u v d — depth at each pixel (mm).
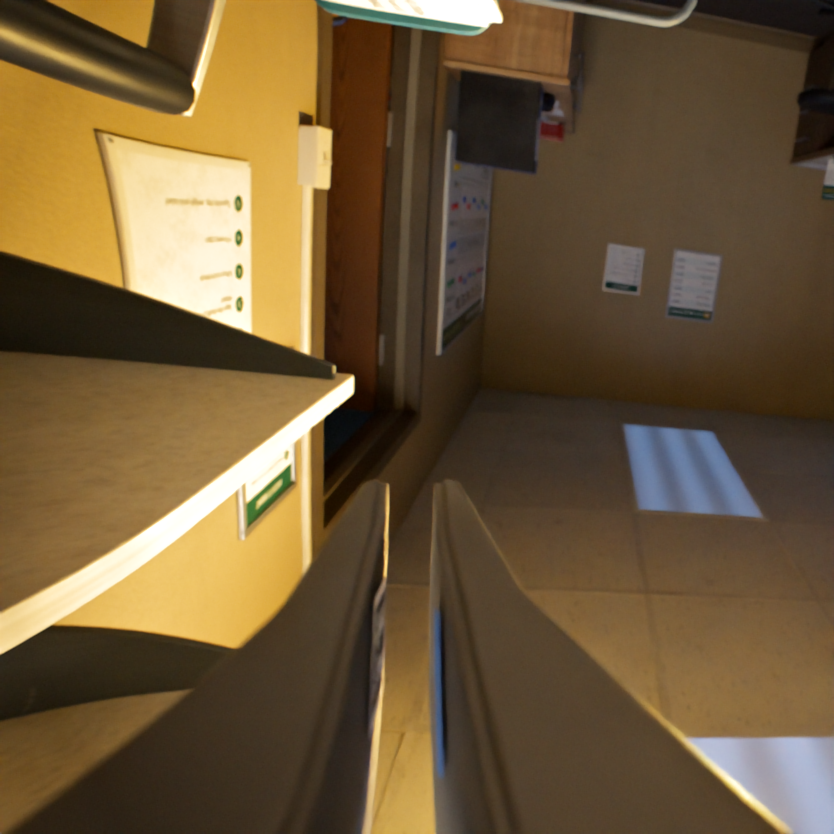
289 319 1259
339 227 2194
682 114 3977
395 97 2155
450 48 2272
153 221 811
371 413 3504
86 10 748
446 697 62
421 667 1705
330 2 464
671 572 2340
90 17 751
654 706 1688
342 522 70
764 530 2782
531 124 2399
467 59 2290
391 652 1739
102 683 598
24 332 514
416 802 1313
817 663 1957
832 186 3653
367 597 60
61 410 418
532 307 4149
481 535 72
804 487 3338
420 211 2263
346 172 2151
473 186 3146
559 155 3934
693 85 3942
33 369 485
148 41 322
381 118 2121
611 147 3966
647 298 4244
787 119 4078
